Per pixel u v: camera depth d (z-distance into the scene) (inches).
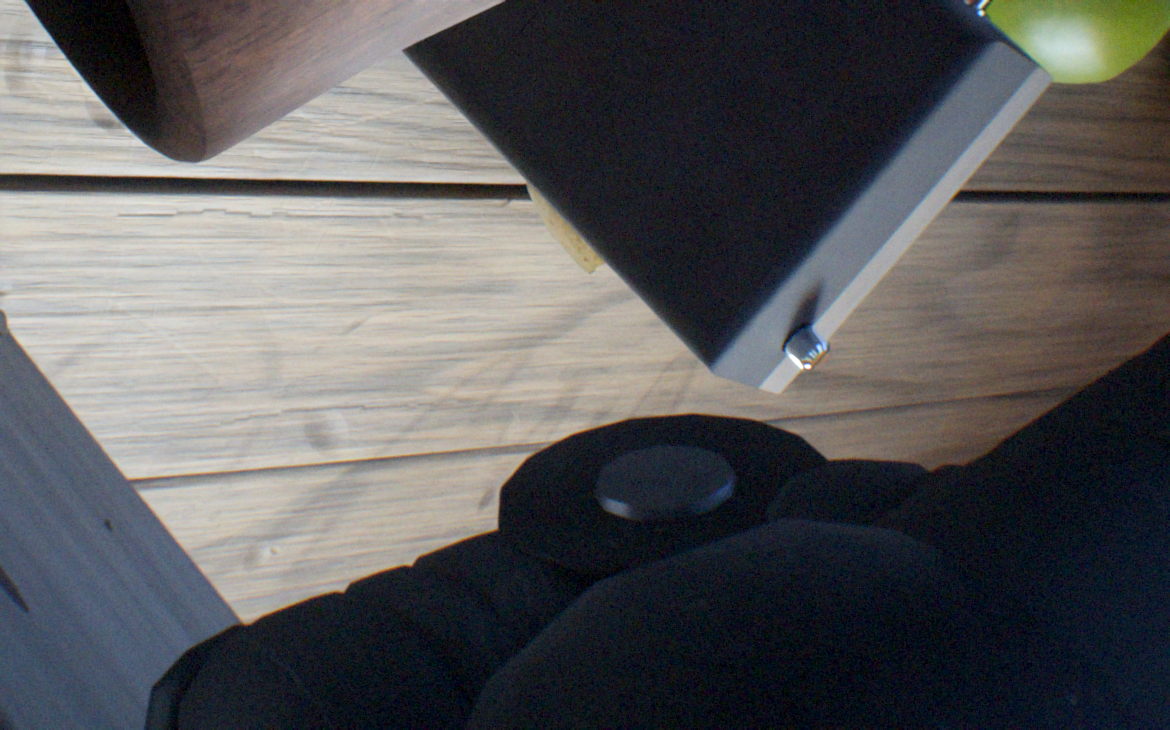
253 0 13.47
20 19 20.30
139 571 17.70
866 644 2.93
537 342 28.04
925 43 18.28
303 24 13.79
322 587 28.70
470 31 20.00
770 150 18.66
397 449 27.69
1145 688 3.00
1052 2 25.57
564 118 19.47
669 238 18.88
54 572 17.22
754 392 32.01
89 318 23.09
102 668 16.67
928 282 33.10
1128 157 34.67
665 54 19.20
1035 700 2.91
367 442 27.23
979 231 33.08
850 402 33.95
